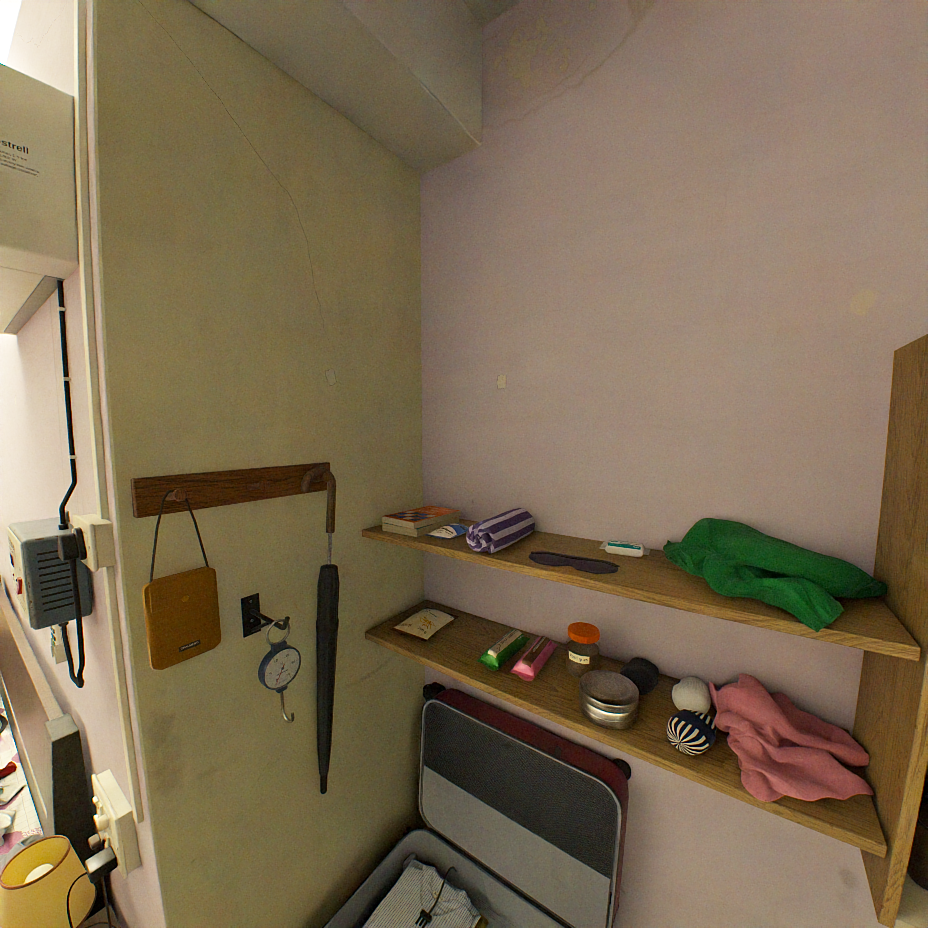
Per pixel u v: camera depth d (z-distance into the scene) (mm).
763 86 735
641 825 981
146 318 683
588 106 926
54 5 731
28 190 627
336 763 1078
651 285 881
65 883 814
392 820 1278
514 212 1057
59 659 1005
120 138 633
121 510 669
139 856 796
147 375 689
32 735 1181
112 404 651
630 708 751
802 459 752
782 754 632
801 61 699
